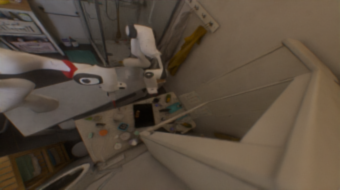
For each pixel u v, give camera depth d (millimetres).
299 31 652
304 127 99
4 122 1167
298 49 425
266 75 542
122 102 1654
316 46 628
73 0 1334
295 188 57
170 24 1400
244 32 856
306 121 107
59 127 1333
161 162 392
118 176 451
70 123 1284
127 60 896
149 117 1007
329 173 71
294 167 67
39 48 1491
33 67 392
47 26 1504
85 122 810
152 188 298
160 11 1436
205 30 1015
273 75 521
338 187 67
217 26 973
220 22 955
